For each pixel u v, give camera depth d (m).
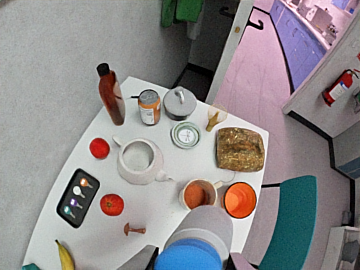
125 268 0.054
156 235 0.345
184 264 0.058
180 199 0.347
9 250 0.173
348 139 1.066
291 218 0.414
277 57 2.243
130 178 0.353
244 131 0.422
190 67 1.683
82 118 0.454
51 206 0.335
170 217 0.372
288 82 1.905
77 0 0.218
